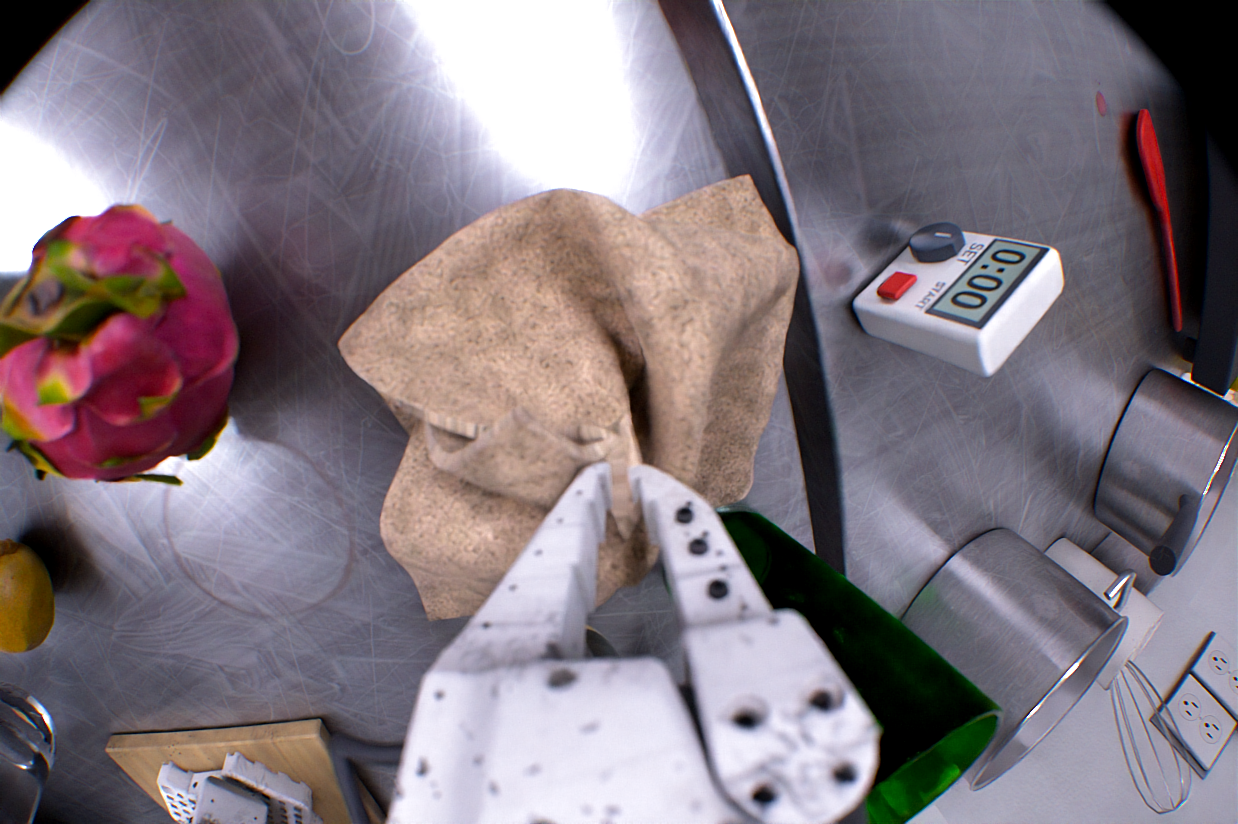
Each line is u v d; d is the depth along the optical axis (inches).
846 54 4.84
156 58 2.74
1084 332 9.31
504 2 3.83
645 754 2.10
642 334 4.90
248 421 6.04
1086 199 6.89
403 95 4.31
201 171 3.97
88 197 3.41
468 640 3.30
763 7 4.30
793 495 9.49
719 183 5.56
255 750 8.83
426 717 2.75
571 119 5.02
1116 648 10.26
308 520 7.14
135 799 9.55
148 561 6.54
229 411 5.86
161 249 2.62
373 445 6.83
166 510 6.24
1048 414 10.61
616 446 4.81
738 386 7.08
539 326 5.76
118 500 5.83
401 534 6.00
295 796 9.30
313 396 6.17
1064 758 13.29
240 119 3.78
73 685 7.17
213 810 7.10
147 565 6.57
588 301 6.01
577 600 3.90
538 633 3.26
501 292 5.40
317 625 8.22
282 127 4.06
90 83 2.45
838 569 11.73
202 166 3.94
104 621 6.76
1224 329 8.67
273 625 7.96
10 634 4.67
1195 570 13.75
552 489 4.98
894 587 12.38
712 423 7.53
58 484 5.25
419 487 6.07
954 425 9.72
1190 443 9.36
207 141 3.78
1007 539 11.96
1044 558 11.12
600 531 4.61
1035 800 12.95
